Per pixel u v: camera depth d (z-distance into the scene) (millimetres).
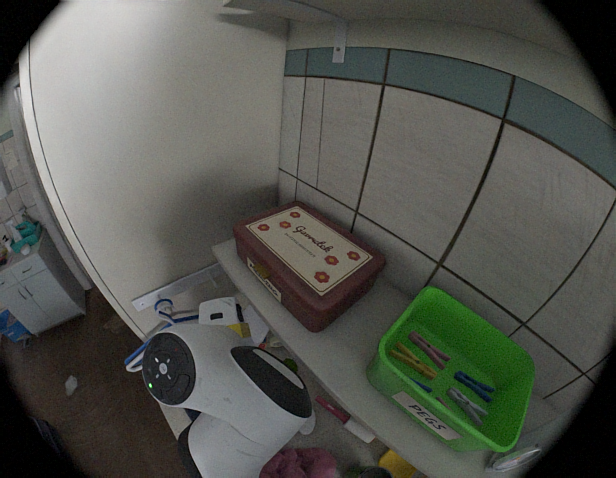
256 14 261
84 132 200
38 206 999
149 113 258
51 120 153
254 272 334
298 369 676
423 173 255
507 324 206
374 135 290
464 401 173
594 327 95
